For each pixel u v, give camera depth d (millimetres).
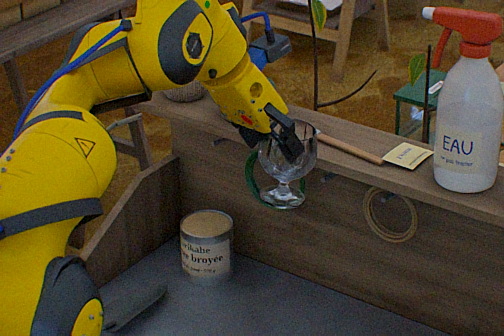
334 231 1958
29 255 1189
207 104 1931
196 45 1431
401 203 1850
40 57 4958
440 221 1818
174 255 2112
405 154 1755
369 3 4871
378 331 1904
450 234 1816
